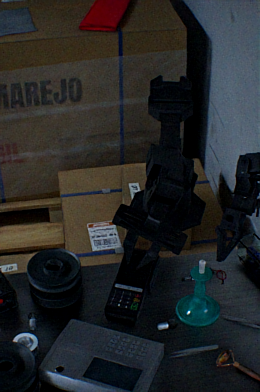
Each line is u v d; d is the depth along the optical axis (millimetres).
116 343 1343
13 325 1449
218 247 1333
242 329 1428
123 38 2546
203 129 2966
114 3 2717
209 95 2793
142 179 2275
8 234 2746
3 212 3108
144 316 1469
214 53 2636
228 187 2645
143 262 1320
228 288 1537
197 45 2902
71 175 2569
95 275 1583
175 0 3239
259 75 2117
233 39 2354
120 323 1452
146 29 2555
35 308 1493
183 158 1683
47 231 2759
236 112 2426
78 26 2597
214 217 2336
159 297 1518
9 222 3009
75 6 2794
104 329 1381
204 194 2453
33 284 1472
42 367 1280
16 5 2837
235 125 2457
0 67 2540
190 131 3235
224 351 1352
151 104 1418
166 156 1258
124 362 1291
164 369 1342
